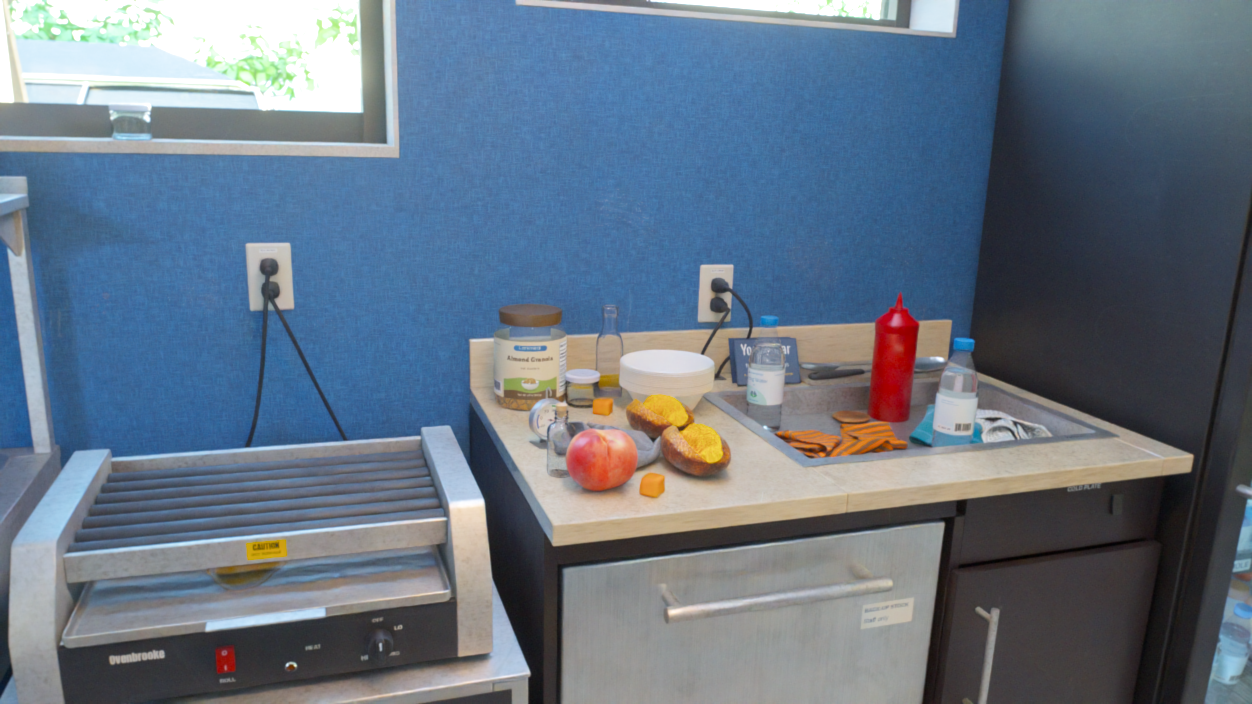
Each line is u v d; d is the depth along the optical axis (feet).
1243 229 4.639
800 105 5.948
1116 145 5.352
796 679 4.567
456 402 5.698
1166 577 5.176
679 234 5.898
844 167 6.156
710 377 5.204
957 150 6.402
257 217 5.082
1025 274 6.103
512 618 4.717
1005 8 6.254
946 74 6.231
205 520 3.547
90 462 3.886
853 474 4.416
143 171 4.850
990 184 6.374
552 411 4.652
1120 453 4.834
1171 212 5.029
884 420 5.736
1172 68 4.973
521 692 3.586
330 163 5.135
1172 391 5.082
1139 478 4.964
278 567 3.718
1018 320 6.187
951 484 4.365
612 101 5.554
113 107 4.847
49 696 3.133
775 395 5.371
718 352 6.124
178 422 5.208
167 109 5.246
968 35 6.213
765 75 5.823
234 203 5.028
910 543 4.588
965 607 4.700
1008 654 4.882
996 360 6.410
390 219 5.310
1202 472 4.960
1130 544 5.040
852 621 4.591
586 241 5.714
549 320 5.157
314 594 3.517
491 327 5.654
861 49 5.989
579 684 4.173
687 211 5.877
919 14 6.480
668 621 4.013
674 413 4.723
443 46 5.175
